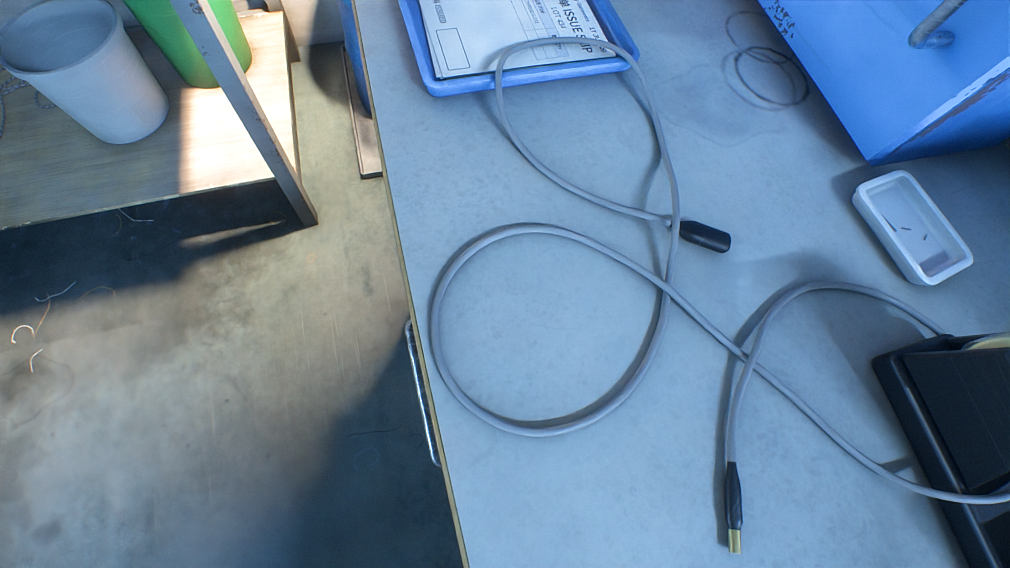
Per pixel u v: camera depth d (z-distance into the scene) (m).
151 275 1.158
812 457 0.255
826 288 0.300
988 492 0.237
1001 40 0.238
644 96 0.350
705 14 0.400
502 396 0.252
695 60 0.374
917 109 0.290
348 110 1.425
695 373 0.268
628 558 0.226
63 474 0.961
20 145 1.046
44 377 1.033
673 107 0.349
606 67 0.346
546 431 0.241
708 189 0.321
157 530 0.942
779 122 0.356
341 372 1.116
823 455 0.256
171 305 1.134
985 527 0.229
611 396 0.258
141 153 1.070
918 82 0.286
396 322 1.179
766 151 0.342
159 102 1.081
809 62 0.363
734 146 0.340
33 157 1.037
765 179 0.331
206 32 0.662
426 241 0.283
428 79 0.313
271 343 1.125
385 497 1.020
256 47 1.235
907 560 0.237
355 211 1.290
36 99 1.099
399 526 1.000
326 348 1.135
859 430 0.264
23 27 0.895
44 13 0.915
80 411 1.014
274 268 1.201
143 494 0.966
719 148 0.338
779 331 0.284
